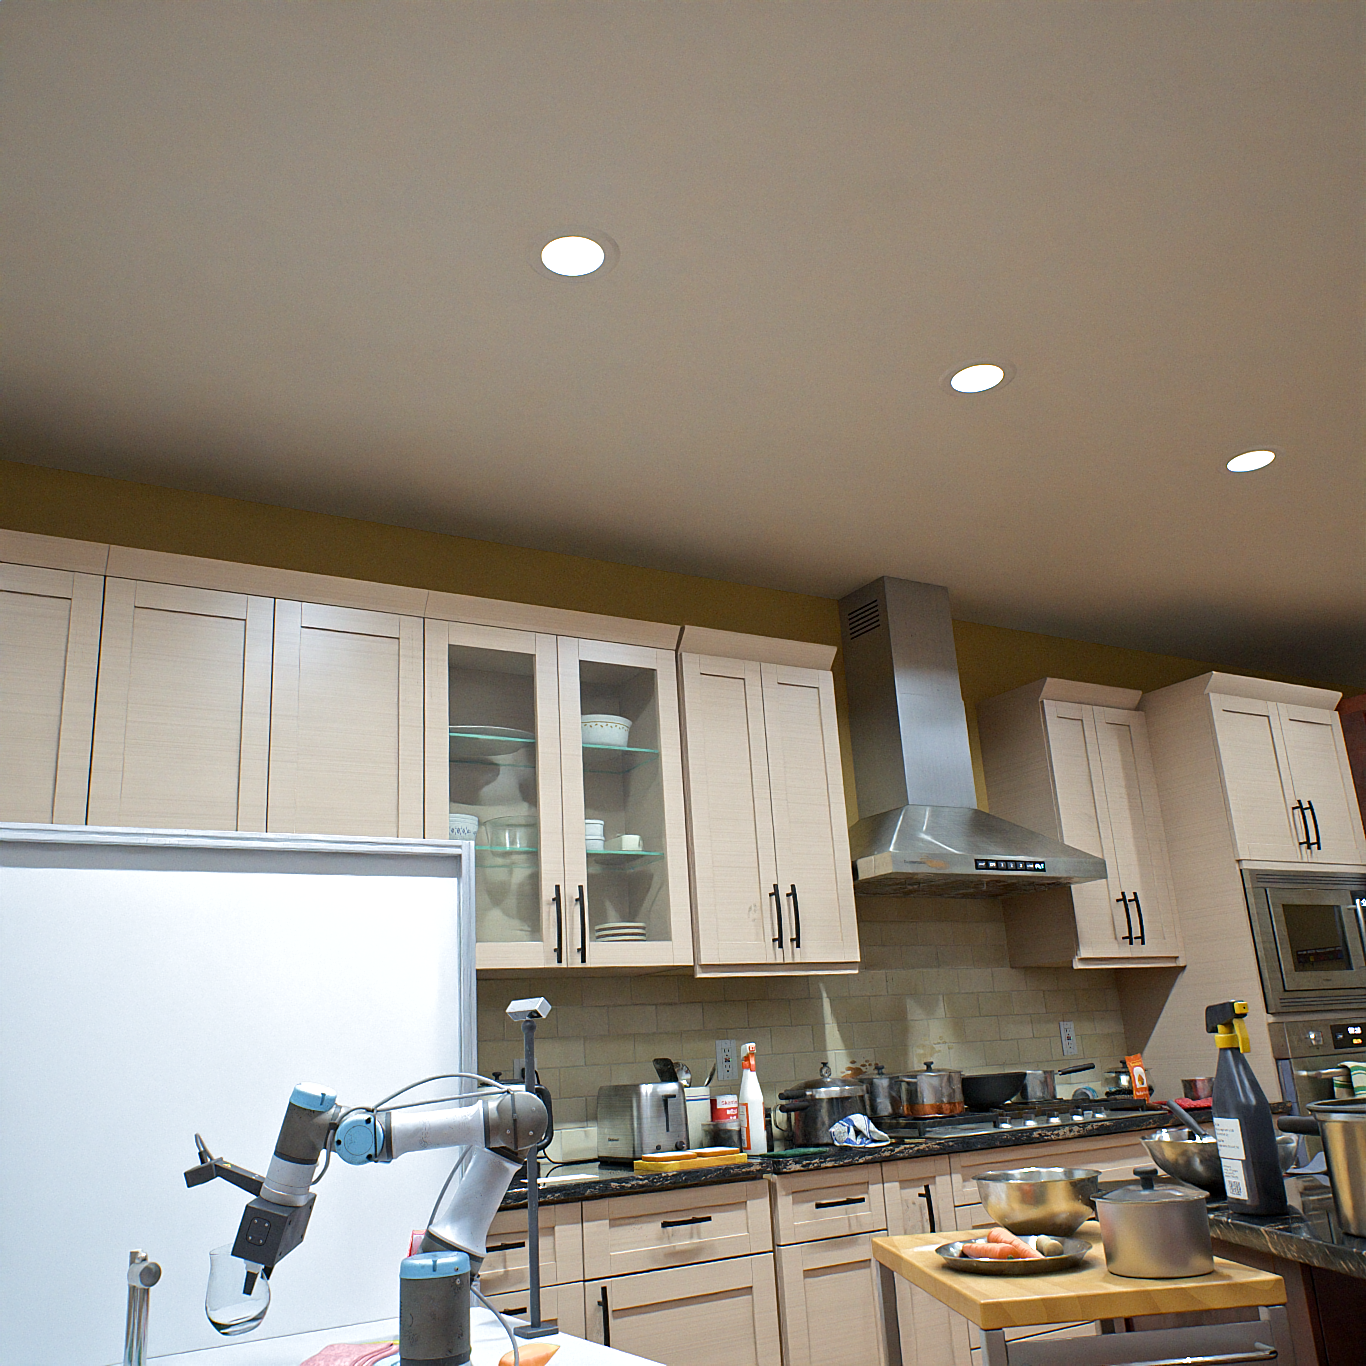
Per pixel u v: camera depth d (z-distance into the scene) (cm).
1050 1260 155.0
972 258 259.5
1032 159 231.5
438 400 301.0
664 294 265.1
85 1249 219.4
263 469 329.1
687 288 263.5
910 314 277.9
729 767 366.0
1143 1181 155.1
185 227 235.3
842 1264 307.9
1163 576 447.6
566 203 235.3
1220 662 557.3
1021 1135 343.9
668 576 413.9
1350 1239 142.4
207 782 288.6
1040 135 225.4
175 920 241.8
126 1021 232.6
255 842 250.8
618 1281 276.6
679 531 383.9
